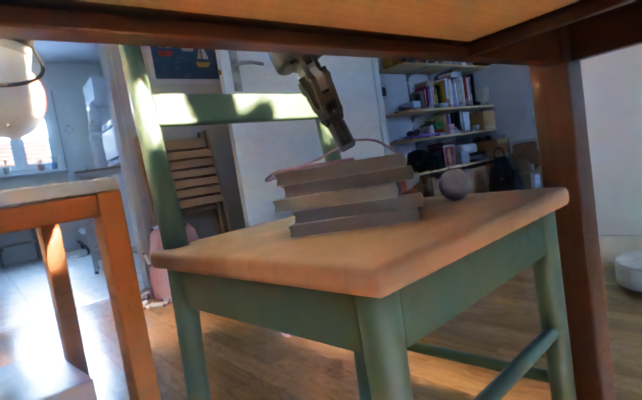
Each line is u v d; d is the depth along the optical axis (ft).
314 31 1.188
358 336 1.142
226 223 9.013
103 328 6.258
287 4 0.966
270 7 0.967
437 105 13.297
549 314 1.843
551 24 1.394
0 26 0.743
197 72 9.355
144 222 8.529
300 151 6.988
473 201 1.820
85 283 10.289
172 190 1.917
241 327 5.317
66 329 2.347
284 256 1.276
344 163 1.541
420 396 3.160
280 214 6.755
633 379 2.942
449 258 1.167
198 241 2.004
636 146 5.095
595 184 5.494
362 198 1.520
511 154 14.656
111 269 1.645
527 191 1.858
